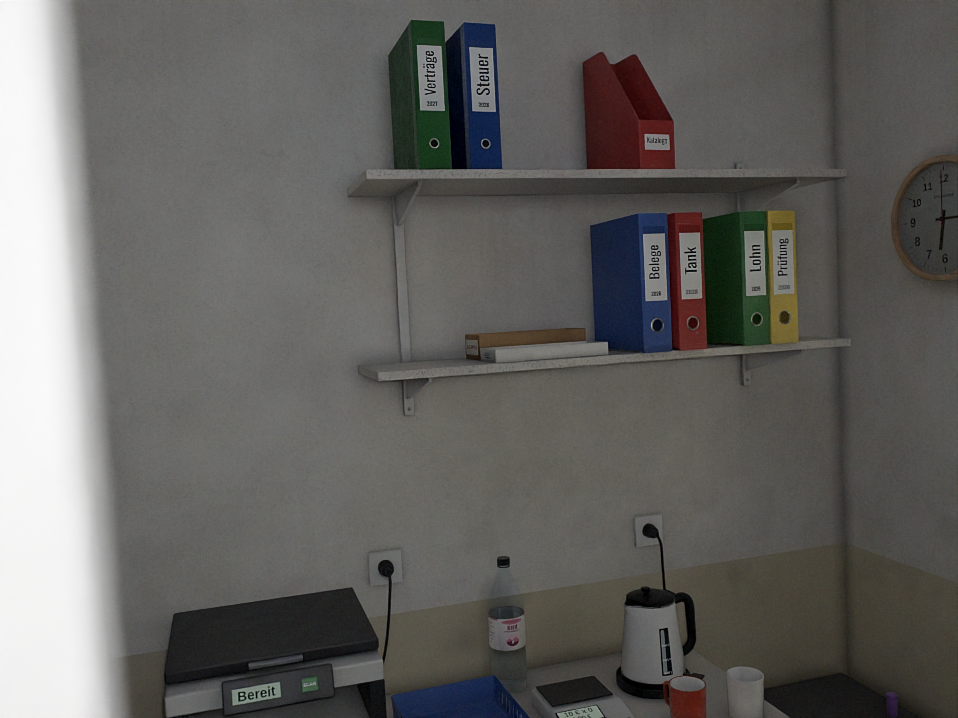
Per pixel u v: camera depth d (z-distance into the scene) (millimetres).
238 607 1883
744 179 2047
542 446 2187
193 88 1900
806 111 2380
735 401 2352
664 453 2293
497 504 2157
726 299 2066
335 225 2006
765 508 2396
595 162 2117
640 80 2068
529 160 2143
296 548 2011
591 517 2237
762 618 2409
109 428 1878
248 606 1886
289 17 1955
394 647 2092
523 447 2171
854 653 2472
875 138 2262
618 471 2254
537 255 2160
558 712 1864
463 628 2144
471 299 2113
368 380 2045
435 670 2126
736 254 2015
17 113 221
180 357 1916
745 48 2314
